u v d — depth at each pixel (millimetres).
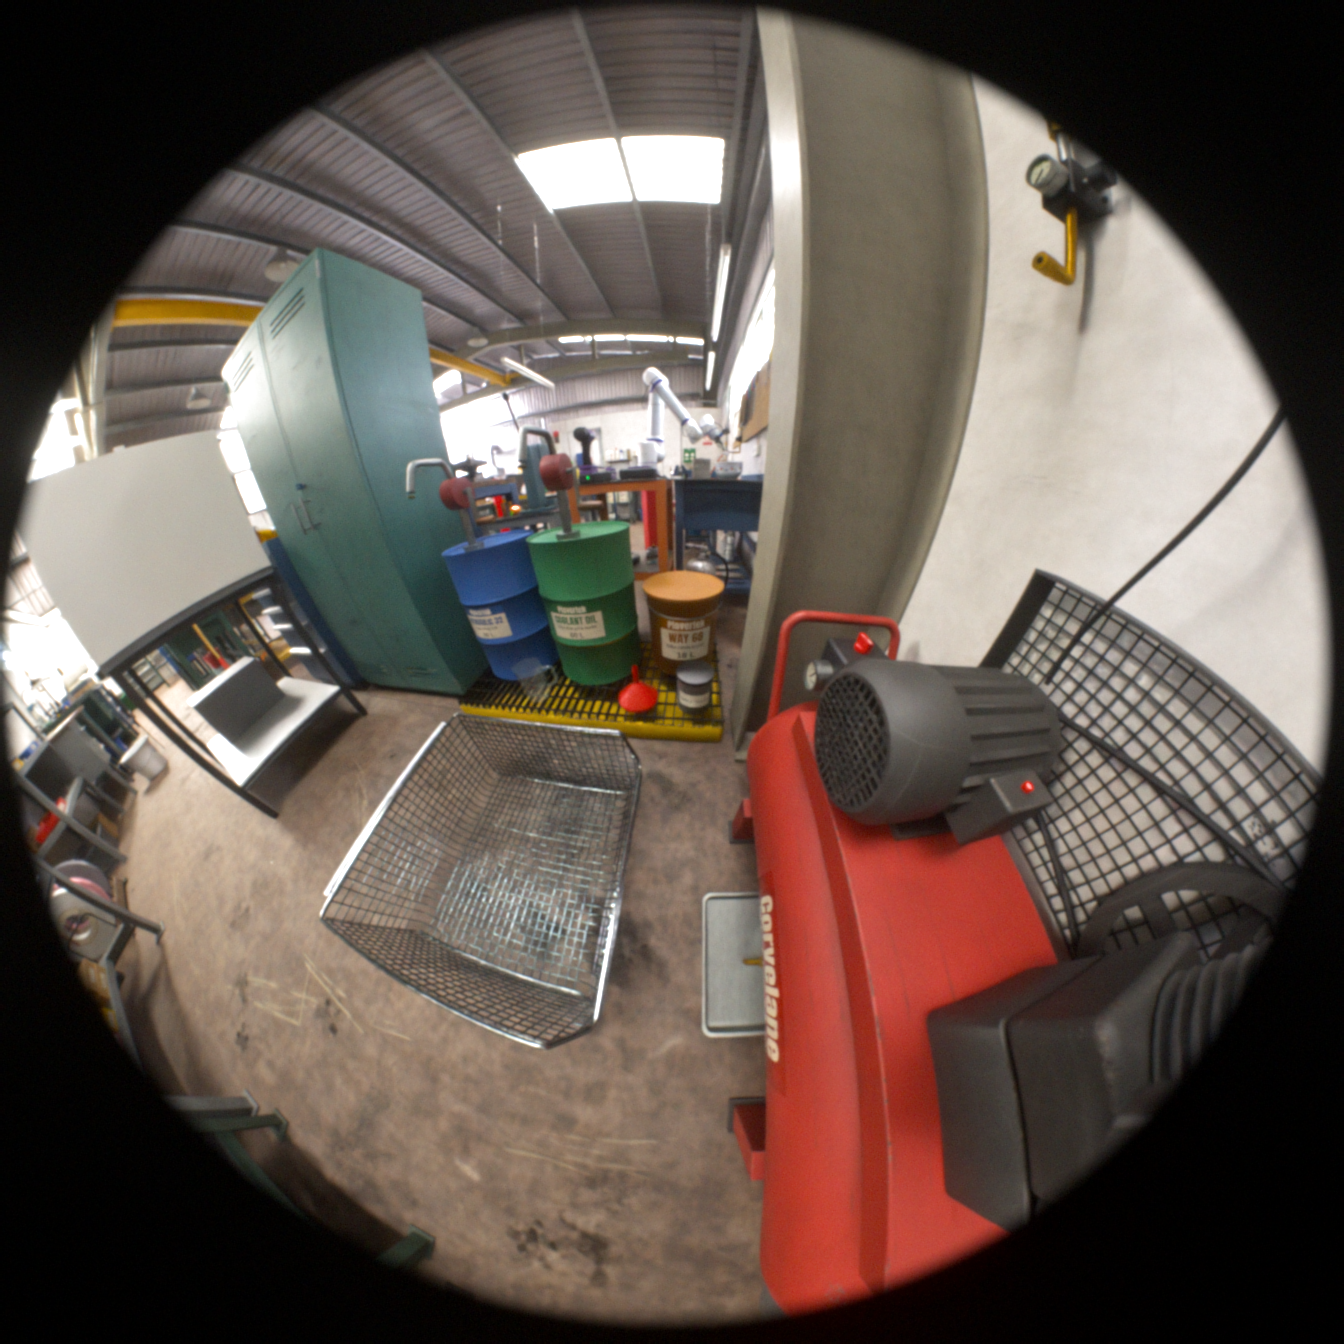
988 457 262
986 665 286
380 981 312
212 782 536
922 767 160
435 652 976
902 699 182
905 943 158
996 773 159
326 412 391
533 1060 269
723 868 635
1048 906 140
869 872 221
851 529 526
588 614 885
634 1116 198
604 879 616
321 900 408
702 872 630
